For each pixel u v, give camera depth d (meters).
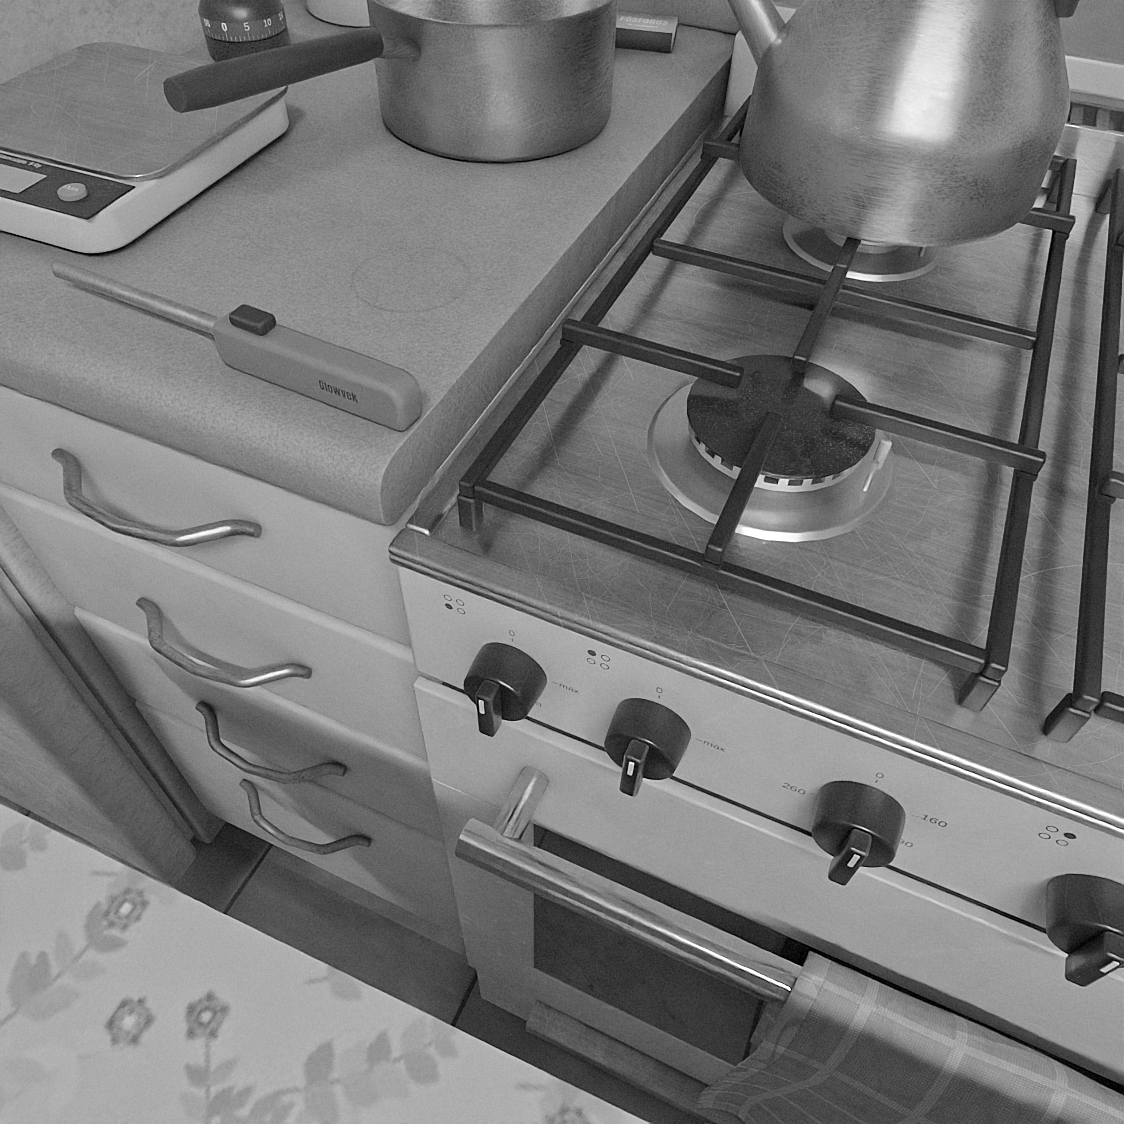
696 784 0.447
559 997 0.835
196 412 0.421
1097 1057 0.459
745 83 0.699
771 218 0.624
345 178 0.563
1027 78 0.468
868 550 0.421
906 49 0.461
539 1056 1.038
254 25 0.643
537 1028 0.869
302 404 0.418
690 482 0.444
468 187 0.559
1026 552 0.422
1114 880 0.357
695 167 0.607
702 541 0.423
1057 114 0.488
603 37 0.557
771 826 0.441
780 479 0.420
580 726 0.455
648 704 0.405
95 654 0.842
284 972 0.247
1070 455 0.468
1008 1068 0.397
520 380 0.490
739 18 0.538
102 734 0.890
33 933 0.252
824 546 0.422
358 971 1.094
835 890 0.451
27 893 0.259
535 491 0.442
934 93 0.464
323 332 0.455
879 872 0.427
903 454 0.466
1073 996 0.425
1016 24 0.456
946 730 0.351
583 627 0.388
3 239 0.507
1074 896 0.358
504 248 0.512
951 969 0.459
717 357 0.518
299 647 0.625
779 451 0.425
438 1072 0.231
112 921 0.255
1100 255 0.601
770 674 0.367
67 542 0.668
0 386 0.538
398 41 0.519
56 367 0.443
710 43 0.725
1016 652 0.384
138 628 0.735
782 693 0.362
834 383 0.461
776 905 0.493
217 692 0.764
